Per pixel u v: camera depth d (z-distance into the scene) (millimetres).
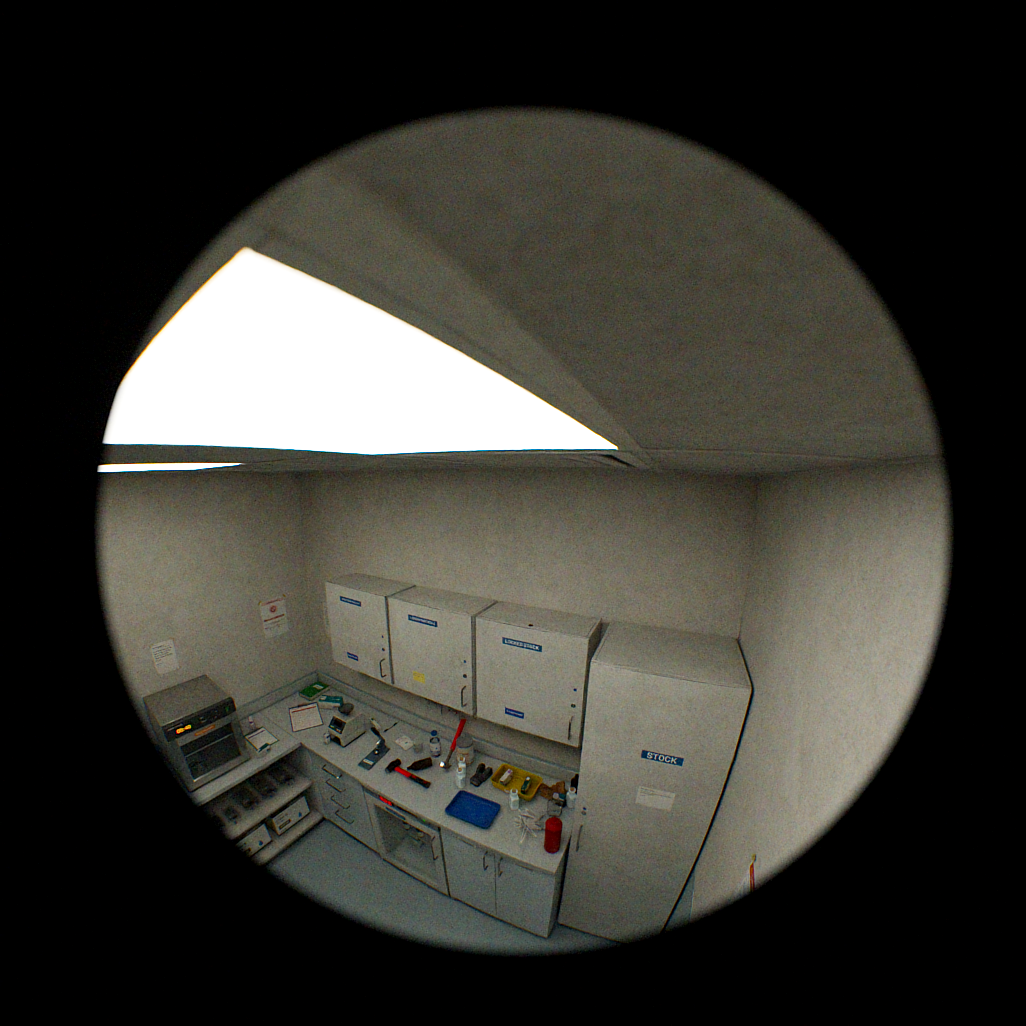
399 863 1859
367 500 2276
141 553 1556
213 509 1966
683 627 1559
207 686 1757
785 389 179
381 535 2258
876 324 86
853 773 387
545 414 305
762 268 76
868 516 486
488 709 1737
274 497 2377
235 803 1742
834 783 432
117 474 1291
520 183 57
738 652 1314
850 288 73
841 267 65
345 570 2456
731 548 1439
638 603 1635
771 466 760
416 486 2089
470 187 58
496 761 2044
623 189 57
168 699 1541
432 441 536
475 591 2002
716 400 225
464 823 1568
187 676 1798
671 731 1176
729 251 72
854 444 325
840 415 215
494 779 1864
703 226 64
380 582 2192
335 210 57
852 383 147
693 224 64
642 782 1242
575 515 1712
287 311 102
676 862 1211
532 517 1805
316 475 2482
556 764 1927
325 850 1955
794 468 755
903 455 341
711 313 107
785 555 941
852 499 548
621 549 1639
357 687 2590
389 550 2243
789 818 549
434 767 1959
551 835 1385
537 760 1956
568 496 1715
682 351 145
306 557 2650
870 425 227
